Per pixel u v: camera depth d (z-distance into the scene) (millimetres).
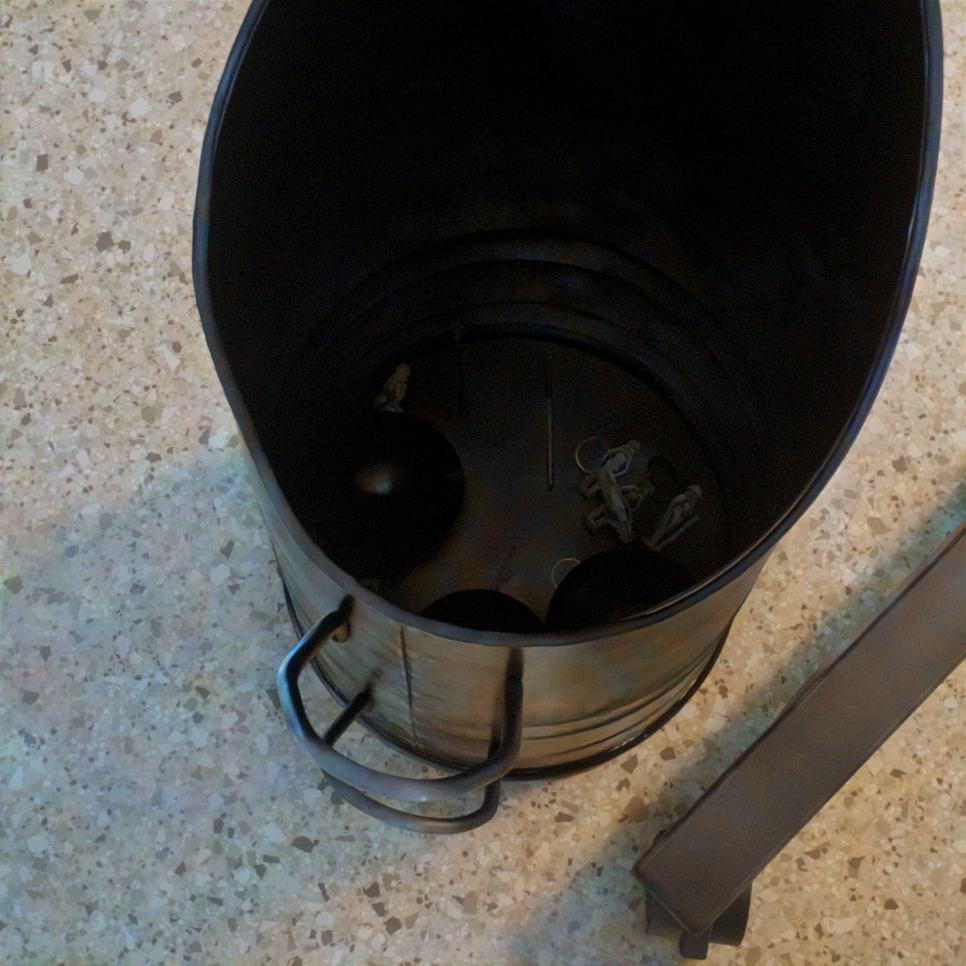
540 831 818
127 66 913
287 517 443
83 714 831
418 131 541
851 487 857
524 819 819
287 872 814
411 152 558
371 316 732
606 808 820
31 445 864
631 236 650
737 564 424
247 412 439
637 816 819
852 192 431
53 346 876
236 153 433
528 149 579
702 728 829
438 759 817
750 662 837
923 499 856
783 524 418
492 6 460
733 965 803
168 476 860
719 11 431
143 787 823
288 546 505
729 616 591
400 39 463
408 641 492
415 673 552
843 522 853
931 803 821
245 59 398
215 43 916
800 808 745
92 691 834
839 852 815
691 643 555
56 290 883
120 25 919
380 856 815
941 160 899
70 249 888
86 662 837
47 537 852
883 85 380
